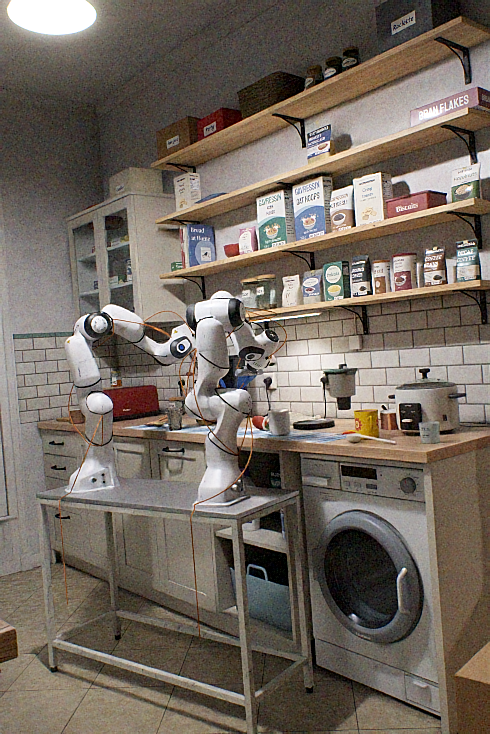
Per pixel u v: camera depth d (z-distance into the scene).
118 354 4.702
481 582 2.269
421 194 2.554
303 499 2.643
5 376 4.216
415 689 2.298
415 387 2.434
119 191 4.058
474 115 2.375
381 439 2.312
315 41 3.142
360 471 2.405
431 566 2.134
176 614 3.328
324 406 3.256
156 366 4.347
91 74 4.121
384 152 2.756
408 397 2.446
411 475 2.240
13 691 2.662
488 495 2.314
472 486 2.255
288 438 2.625
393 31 2.584
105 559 3.781
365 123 2.957
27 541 4.252
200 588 3.115
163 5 3.377
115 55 3.889
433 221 2.641
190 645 2.960
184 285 4.058
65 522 4.159
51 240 4.446
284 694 2.480
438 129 2.504
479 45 2.532
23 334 4.302
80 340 2.760
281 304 3.436
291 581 2.632
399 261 2.686
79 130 4.601
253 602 2.885
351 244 3.063
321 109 3.104
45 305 4.405
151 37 3.704
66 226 4.517
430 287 2.509
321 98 2.966
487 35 2.463
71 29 2.373
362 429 2.437
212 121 3.440
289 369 3.421
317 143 3.000
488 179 2.542
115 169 4.566
